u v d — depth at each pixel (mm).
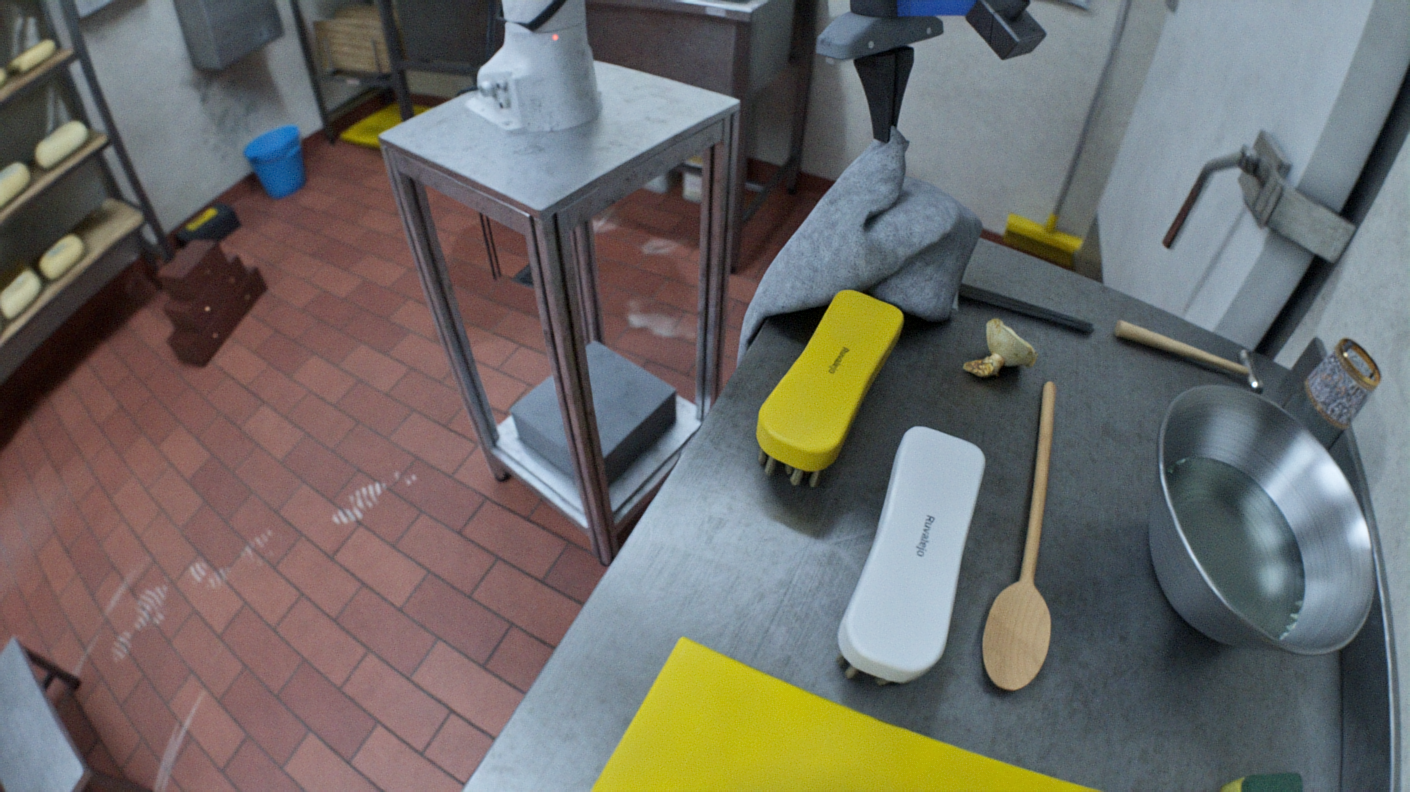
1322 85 451
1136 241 1149
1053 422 498
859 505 457
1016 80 1711
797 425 437
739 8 1420
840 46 432
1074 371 554
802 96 2077
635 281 2011
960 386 539
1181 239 886
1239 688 328
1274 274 595
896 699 356
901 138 510
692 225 2231
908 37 455
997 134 1865
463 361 1190
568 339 848
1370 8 333
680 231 2204
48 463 1411
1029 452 489
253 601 1219
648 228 2215
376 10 2291
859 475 475
